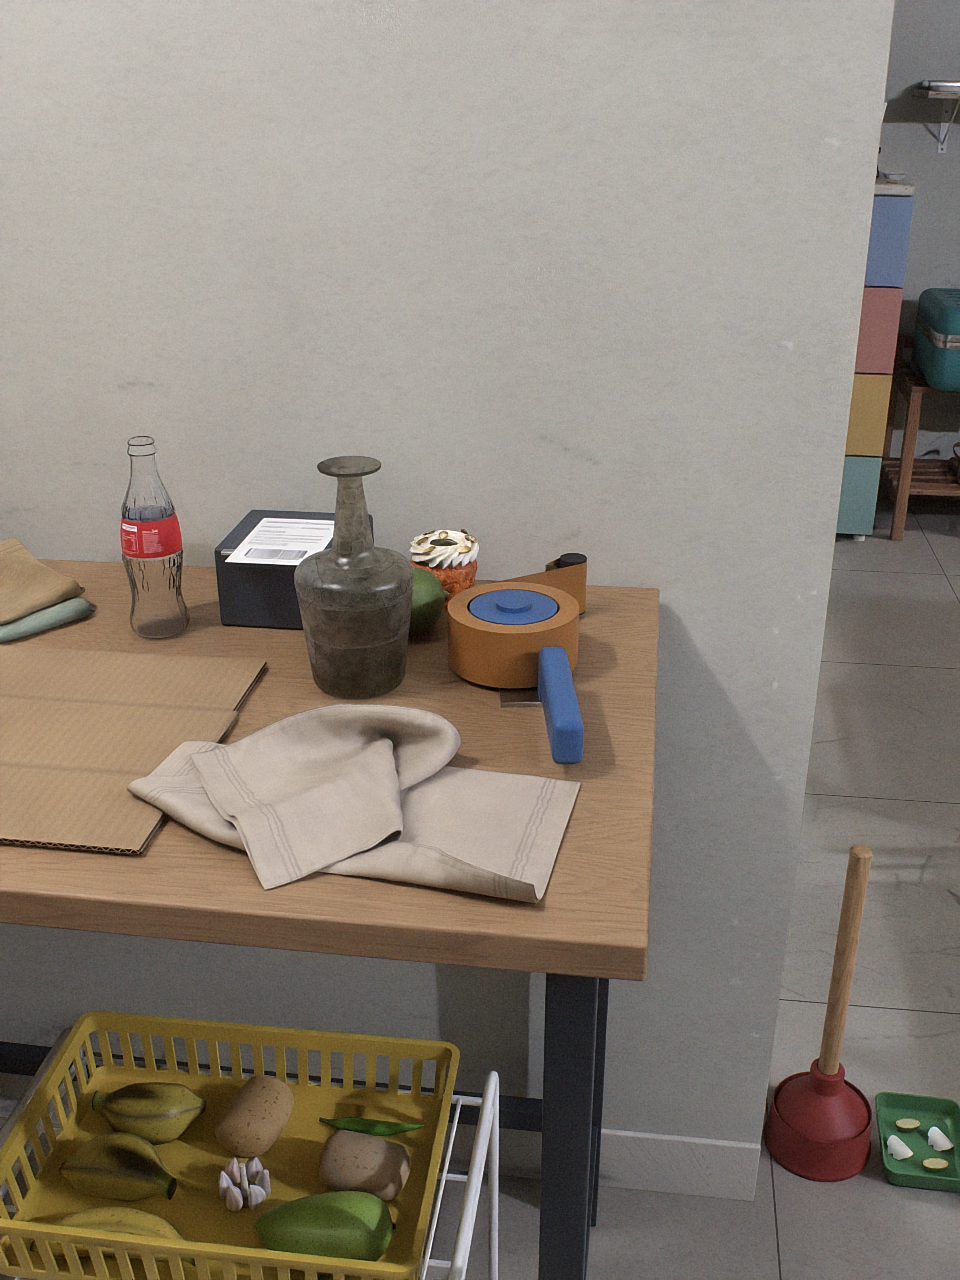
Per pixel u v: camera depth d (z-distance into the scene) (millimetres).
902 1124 1628
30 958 1553
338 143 1105
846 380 1127
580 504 1211
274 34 1075
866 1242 1481
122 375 1223
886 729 2630
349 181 1118
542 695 963
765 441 1160
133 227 1162
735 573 1217
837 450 1154
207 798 863
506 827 838
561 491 1208
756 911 1372
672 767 1314
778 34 1021
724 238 1093
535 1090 1523
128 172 1141
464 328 1157
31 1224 989
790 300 1106
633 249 1107
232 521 1270
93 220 1164
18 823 836
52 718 970
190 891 779
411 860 780
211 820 826
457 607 1043
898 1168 1577
